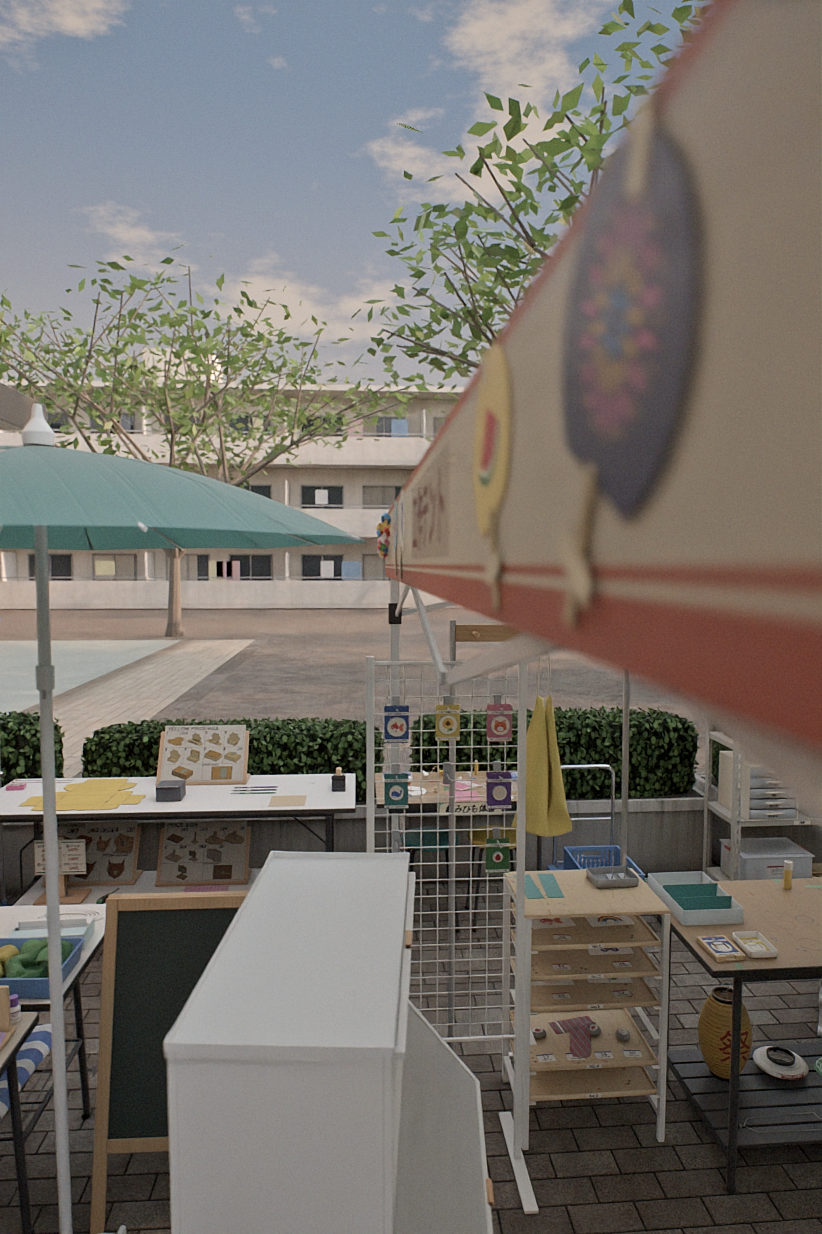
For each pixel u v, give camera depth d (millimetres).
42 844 3688
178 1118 1199
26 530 2101
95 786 3931
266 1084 1192
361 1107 1190
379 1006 1311
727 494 208
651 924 3938
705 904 2506
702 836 4547
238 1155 1199
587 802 4481
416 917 4017
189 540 2214
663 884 2726
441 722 2244
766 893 2666
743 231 198
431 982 3390
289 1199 1201
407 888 1843
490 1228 1515
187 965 2241
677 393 235
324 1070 1188
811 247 169
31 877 4276
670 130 244
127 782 4006
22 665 13915
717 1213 2167
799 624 174
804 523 172
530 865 4480
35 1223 2130
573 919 2593
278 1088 1192
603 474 306
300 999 1332
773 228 184
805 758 209
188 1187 1205
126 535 2201
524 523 459
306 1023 1262
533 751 2633
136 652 16000
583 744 4528
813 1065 2631
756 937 2337
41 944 2133
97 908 2543
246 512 1269
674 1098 2645
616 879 2564
